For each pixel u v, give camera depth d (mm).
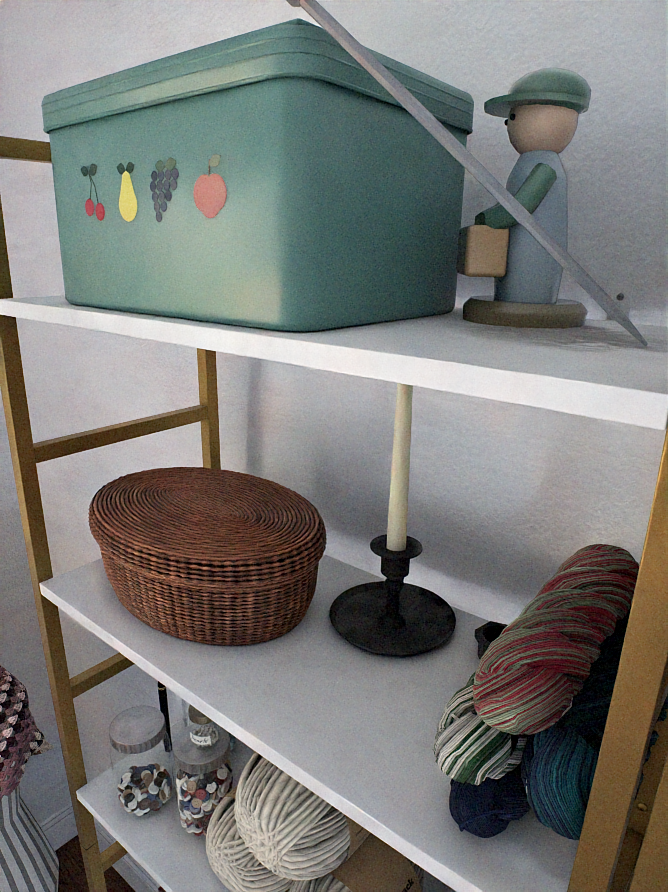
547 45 556
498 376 296
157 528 636
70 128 499
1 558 1556
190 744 764
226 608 597
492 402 679
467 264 465
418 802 450
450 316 527
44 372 1343
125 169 465
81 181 506
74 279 548
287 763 488
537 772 363
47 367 1328
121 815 805
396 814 440
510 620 730
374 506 824
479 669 391
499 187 353
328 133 373
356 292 429
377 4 651
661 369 304
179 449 1081
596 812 316
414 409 747
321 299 401
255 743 511
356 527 854
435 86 445
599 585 469
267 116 366
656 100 512
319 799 588
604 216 562
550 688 366
